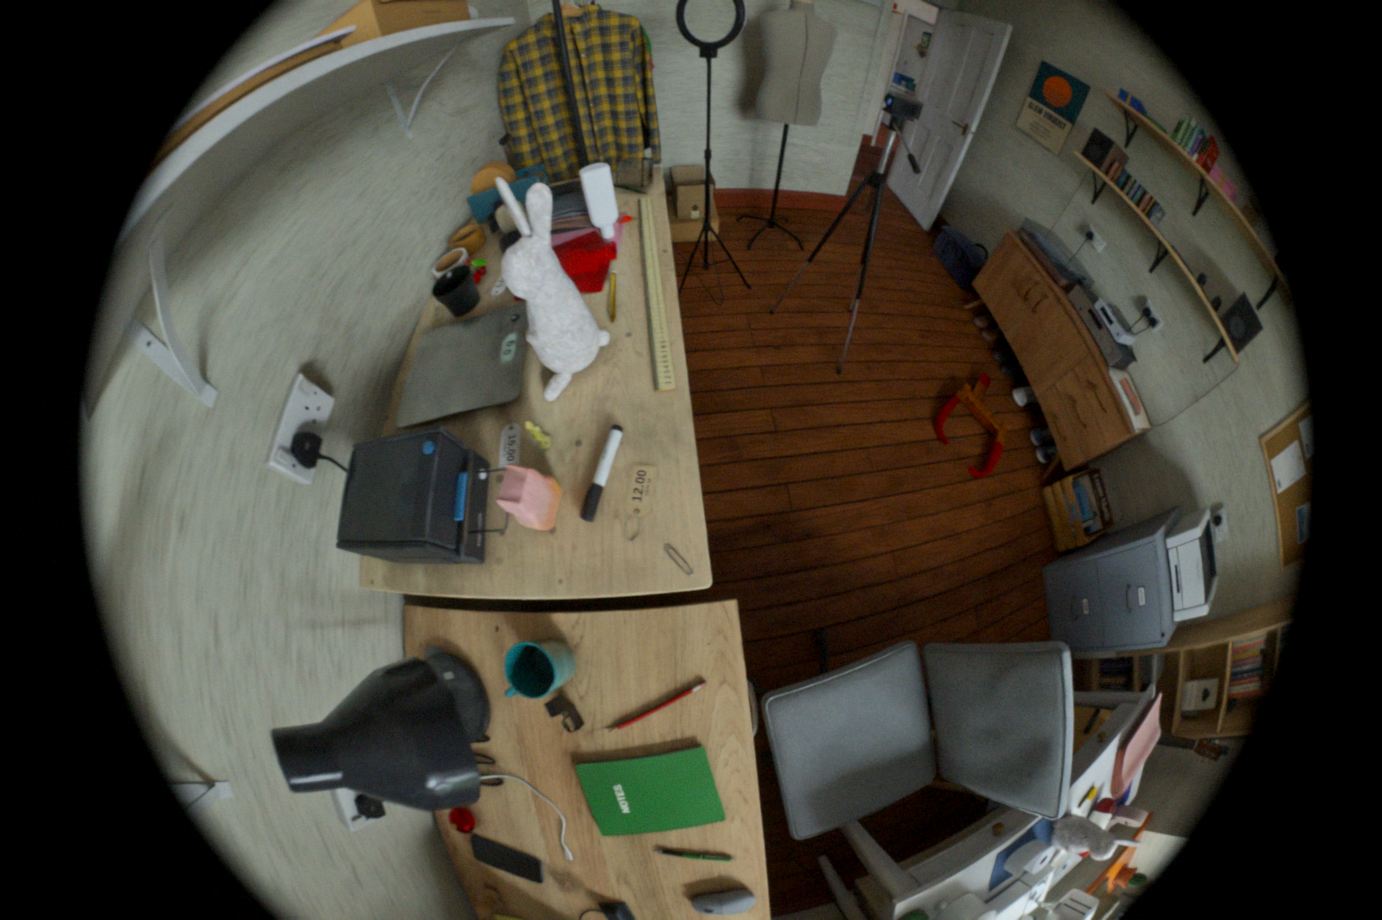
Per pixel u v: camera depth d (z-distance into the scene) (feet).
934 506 4.312
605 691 1.509
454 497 1.198
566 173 3.444
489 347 1.729
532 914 0.786
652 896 0.966
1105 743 0.968
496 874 0.921
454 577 1.338
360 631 1.236
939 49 3.215
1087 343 2.943
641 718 1.441
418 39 0.405
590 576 1.363
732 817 1.225
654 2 2.488
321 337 1.125
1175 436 1.878
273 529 0.795
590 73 2.258
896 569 4.010
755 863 1.080
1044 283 3.522
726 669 1.559
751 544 4.182
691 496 1.491
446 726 0.524
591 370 1.740
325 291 1.091
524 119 2.604
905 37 7.695
